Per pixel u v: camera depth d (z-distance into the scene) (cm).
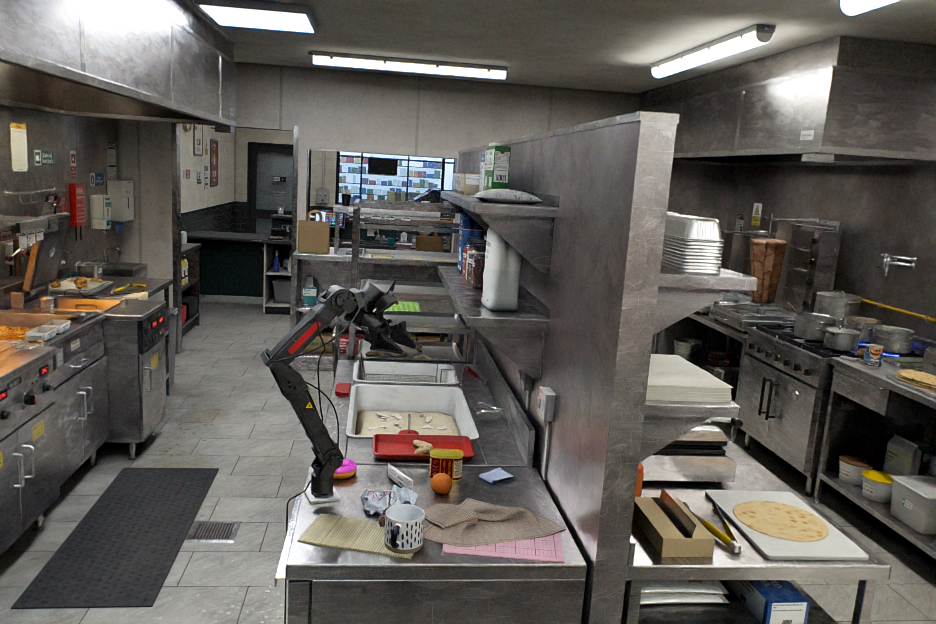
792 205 622.0
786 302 584.2
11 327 412.6
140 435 446.8
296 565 174.3
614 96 699.4
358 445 251.2
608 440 174.0
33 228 383.4
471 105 686.5
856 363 425.2
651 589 206.3
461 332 374.2
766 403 498.5
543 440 237.9
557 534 196.6
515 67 583.4
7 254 467.1
